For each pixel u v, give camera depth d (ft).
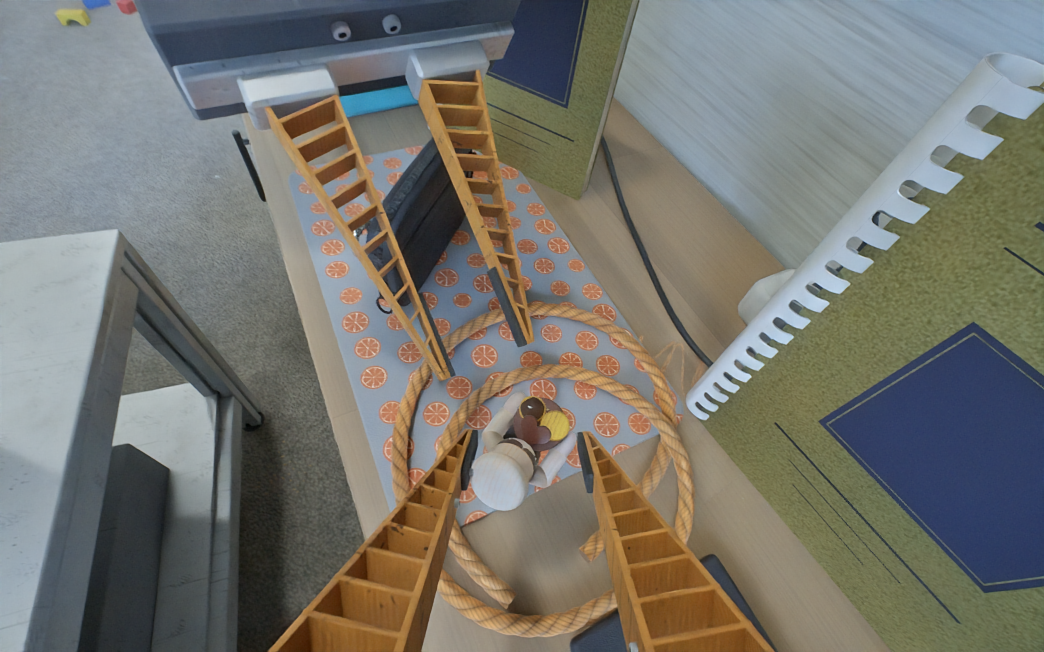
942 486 0.675
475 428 1.022
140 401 2.312
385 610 0.314
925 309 0.607
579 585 0.880
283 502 2.571
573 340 1.179
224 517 2.092
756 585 0.911
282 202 1.362
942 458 0.660
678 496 0.975
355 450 0.980
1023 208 0.493
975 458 0.624
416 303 0.546
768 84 1.347
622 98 1.920
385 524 0.385
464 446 0.536
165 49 0.465
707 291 1.333
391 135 1.591
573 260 1.335
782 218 1.439
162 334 1.956
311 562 2.424
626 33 1.118
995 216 0.515
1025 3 0.861
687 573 0.350
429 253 1.173
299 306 1.167
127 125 4.197
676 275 1.356
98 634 1.533
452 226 1.273
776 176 1.414
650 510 0.410
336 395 1.044
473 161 0.604
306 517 2.541
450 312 1.190
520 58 1.264
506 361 1.125
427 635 0.812
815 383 0.790
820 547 0.922
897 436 0.703
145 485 1.936
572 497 0.970
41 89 4.360
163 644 1.793
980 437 0.609
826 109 1.227
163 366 2.946
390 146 1.557
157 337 1.929
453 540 0.866
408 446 0.985
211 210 3.725
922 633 0.797
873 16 1.074
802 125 1.296
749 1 1.321
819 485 0.866
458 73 0.602
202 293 3.279
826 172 1.277
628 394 1.068
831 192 1.282
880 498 0.768
